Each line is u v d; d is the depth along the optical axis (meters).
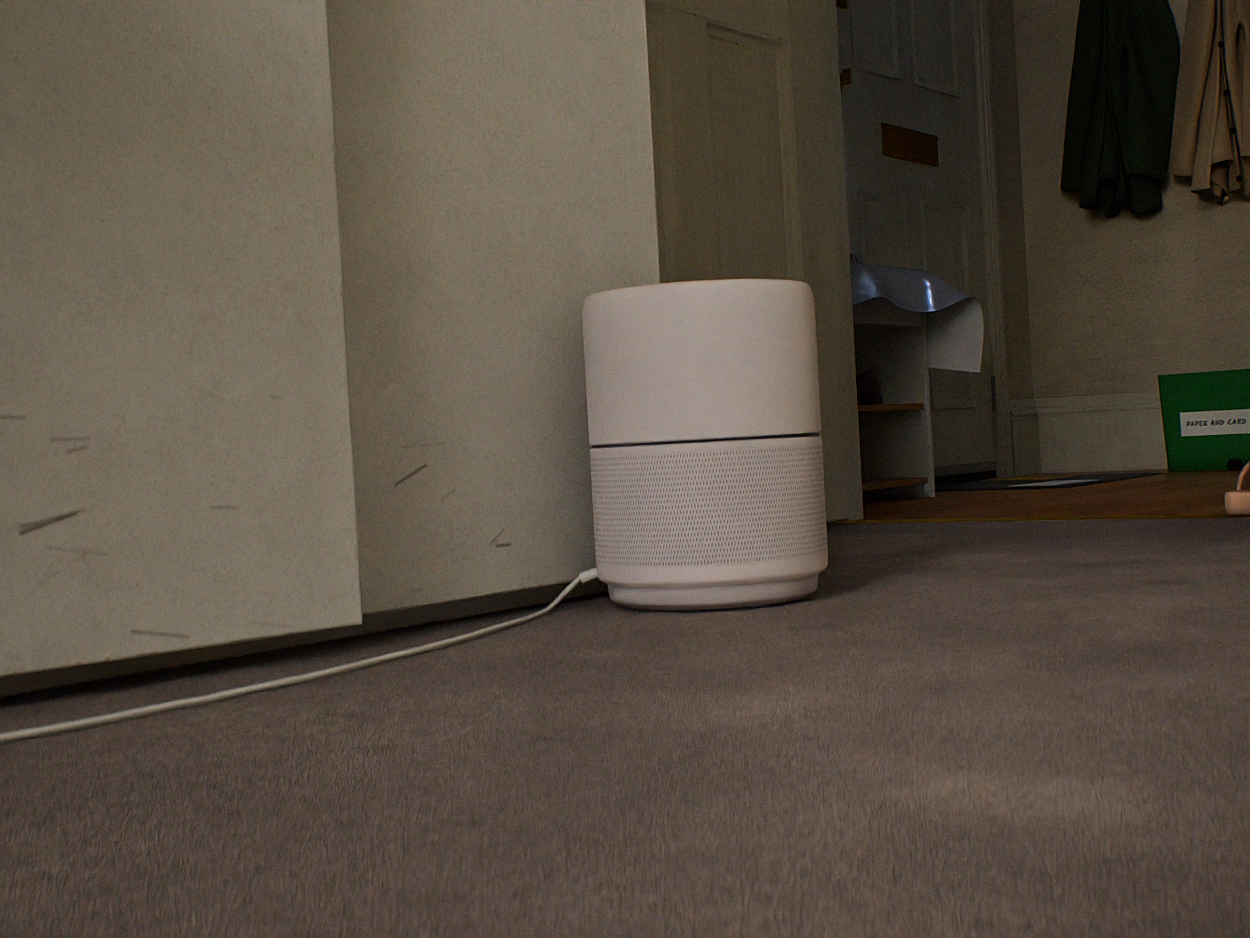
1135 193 4.460
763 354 1.455
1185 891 0.532
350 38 1.386
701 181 2.434
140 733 0.968
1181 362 4.503
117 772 0.847
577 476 1.605
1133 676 0.974
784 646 1.201
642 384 1.459
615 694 1.016
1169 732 0.798
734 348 1.445
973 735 0.818
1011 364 4.667
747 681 1.040
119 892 0.606
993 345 4.561
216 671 1.240
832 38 2.825
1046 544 2.039
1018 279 4.726
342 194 1.372
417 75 1.448
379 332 1.400
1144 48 4.454
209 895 0.594
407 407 1.424
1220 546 1.865
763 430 1.454
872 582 1.663
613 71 1.675
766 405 1.456
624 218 1.681
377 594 1.387
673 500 1.450
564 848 0.635
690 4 2.428
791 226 2.631
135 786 0.807
